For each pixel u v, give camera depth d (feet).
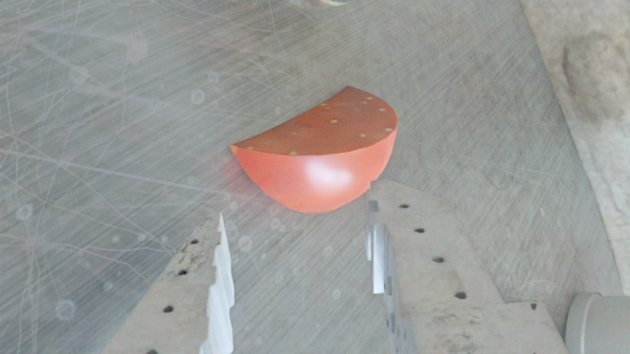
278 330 0.442
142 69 0.395
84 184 0.349
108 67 0.375
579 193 1.015
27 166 0.324
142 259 0.370
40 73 0.339
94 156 0.358
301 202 0.454
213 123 0.433
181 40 0.424
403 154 0.610
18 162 0.320
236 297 0.419
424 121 0.653
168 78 0.410
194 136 0.418
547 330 0.180
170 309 0.263
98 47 0.372
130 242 0.366
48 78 0.342
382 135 0.442
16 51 0.329
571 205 0.971
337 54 0.558
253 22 0.483
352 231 0.527
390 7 0.646
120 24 0.387
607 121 0.986
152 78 0.400
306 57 0.524
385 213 0.328
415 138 0.632
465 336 0.182
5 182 0.312
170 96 0.409
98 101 0.366
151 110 0.395
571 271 0.920
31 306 0.310
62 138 0.343
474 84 0.766
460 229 0.303
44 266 0.321
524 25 0.961
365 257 0.534
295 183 0.433
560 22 0.966
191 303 0.262
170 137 0.403
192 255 0.304
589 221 1.033
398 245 0.291
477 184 0.720
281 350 0.441
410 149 0.621
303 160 0.416
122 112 0.378
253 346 0.422
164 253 0.383
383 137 0.439
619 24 0.895
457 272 0.263
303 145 0.430
